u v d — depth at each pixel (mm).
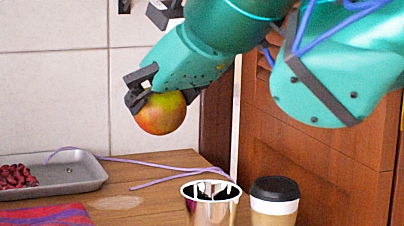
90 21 1282
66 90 1305
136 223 1069
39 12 1246
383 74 625
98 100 1332
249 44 817
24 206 1120
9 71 1259
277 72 661
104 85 1327
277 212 935
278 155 1312
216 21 788
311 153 1192
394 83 645
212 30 799
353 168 1086
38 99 1292
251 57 1352
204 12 793
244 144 1417
